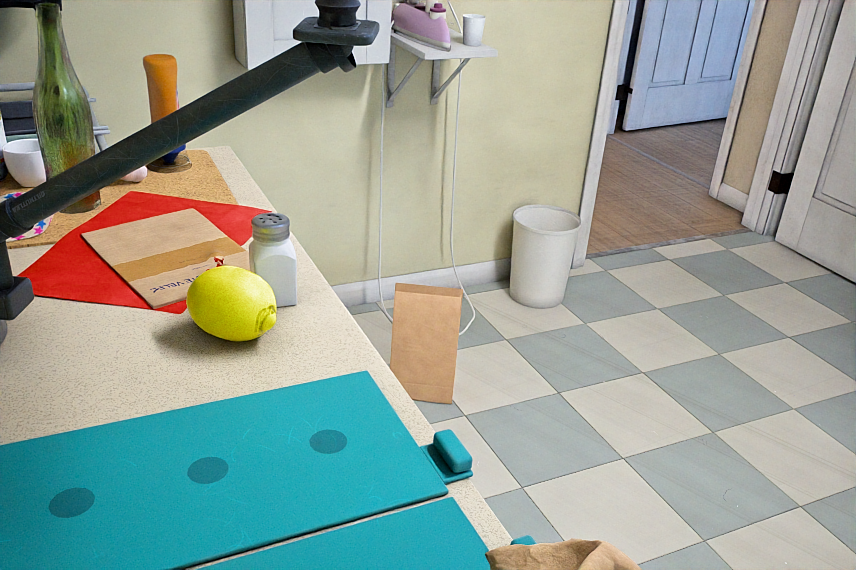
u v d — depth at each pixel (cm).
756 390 241.4
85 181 65.1
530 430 217.9
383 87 234.0
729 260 321.4
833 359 259.6
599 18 261.8
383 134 248.1
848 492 203.5
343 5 59.3
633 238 334.7
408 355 220.6
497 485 197.9
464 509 62.4
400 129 249.7
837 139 305.8
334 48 60.0
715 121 500.0
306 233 252.5
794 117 321.7
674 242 332.9
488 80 255.0
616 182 392.8
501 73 255.8
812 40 308.9
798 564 181.1
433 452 67.4
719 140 465.0
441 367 221.2
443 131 256.5
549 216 282.3
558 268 269.9
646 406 230.9
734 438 220.1
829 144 309.0
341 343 82.2
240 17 206.0
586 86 271.9
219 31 213.8
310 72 62.1
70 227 101.4
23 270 91.7
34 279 89.9
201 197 112.4
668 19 445.3
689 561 179.9
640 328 269.6
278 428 68.9
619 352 255.7
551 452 210.3
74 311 84.5
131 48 206.6
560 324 268.9
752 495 200.3
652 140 457.1
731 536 187.5
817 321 281.4
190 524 58.7
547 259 267.0
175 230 102.0
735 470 208.3
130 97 211.9
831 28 305.6
